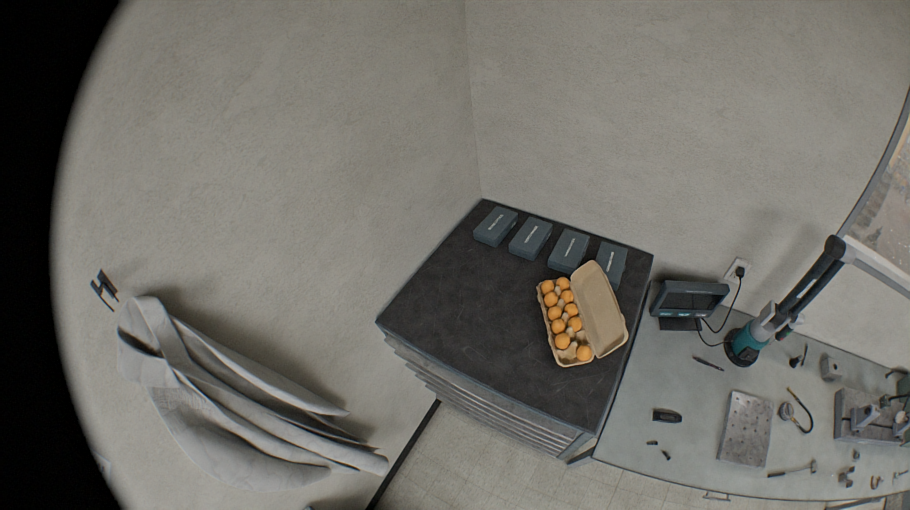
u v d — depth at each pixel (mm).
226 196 369
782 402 816
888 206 3648
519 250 1079
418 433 1463
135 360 140
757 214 828
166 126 190
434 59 767
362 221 765
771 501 1075
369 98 628
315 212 605
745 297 1068
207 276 357
